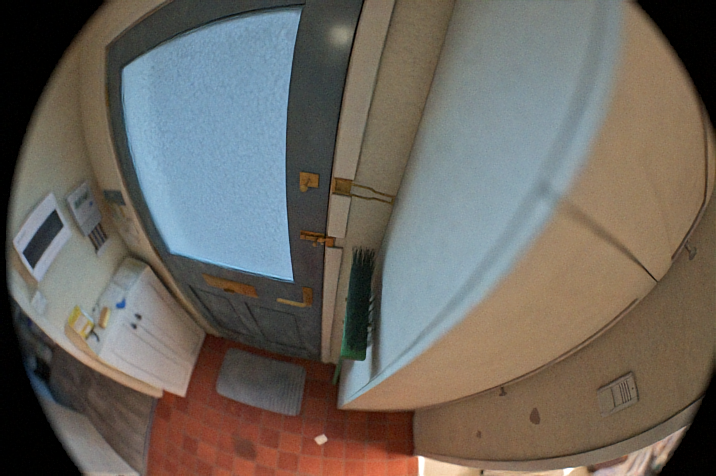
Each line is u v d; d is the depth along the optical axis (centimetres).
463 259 16.2
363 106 33.7
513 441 43.2
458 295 15.9
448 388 47.4
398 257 37.8
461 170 18.3
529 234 9.4
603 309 19.0
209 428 82.2
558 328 21.1
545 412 37.8
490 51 11.6
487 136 13.8
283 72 30.2
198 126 35.7
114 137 26.7
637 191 5.4
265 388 120.8
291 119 36.4
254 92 32.5
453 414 86.1
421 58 27.2
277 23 21.7
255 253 68.0
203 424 82.2
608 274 11.3
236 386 114.2
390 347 31.8
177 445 58.4
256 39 23.6
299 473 80.1
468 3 12.8
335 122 37.3
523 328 19.3
